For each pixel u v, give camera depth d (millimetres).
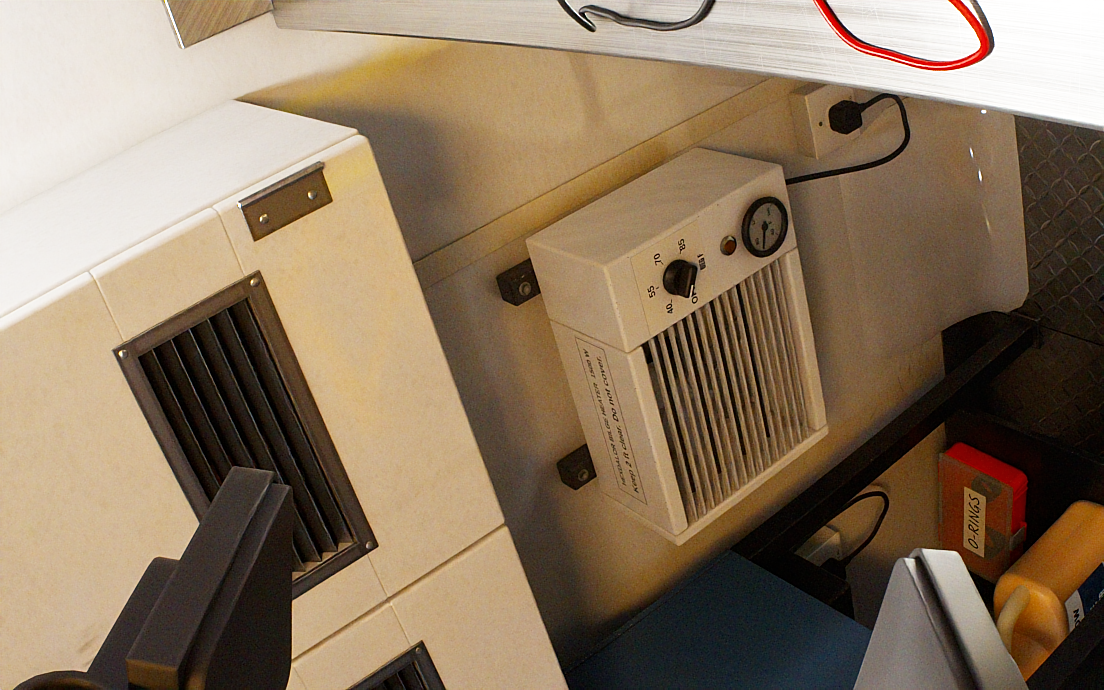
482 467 864
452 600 883
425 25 734
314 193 722
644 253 1060
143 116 922
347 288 758
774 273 1203
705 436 1180
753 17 480
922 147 1481
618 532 1375
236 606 108
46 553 682
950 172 1510
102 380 676
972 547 1583
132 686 96
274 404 765
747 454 1228
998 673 108
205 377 724
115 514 704
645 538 1405
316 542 814
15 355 639
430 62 1063
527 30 636
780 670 1178
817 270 1452
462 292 1156
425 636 877
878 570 1732
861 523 1666
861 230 1479
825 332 1495
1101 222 1404
